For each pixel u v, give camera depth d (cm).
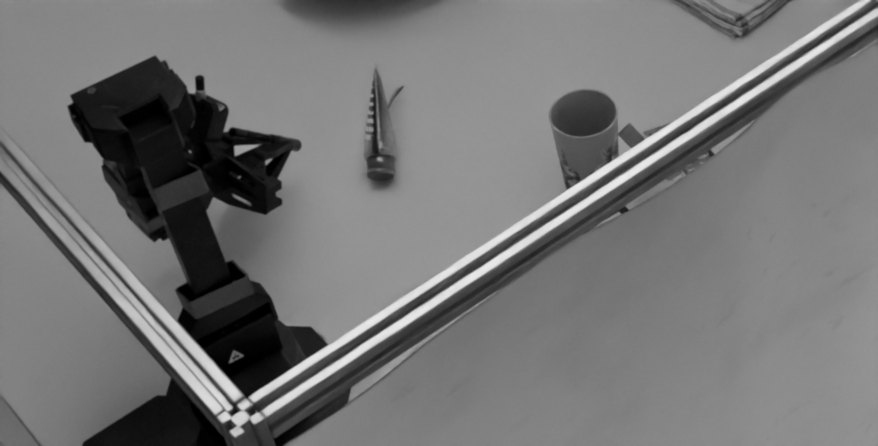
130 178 185.8
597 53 234.1
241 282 185.4
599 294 109.1
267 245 215.9
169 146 169.8
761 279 121.5
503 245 104.5
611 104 211.5
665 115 226.6
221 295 185.1
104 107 167.6
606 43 235.2
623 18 238.0
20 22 242.7
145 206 192.5
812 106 113.6
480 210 218.0
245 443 97.2
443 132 226.4
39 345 207.9
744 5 235.0
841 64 112.3
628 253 107.9
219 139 200.4
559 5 240.2
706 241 112.7
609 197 106.5
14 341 208.4
